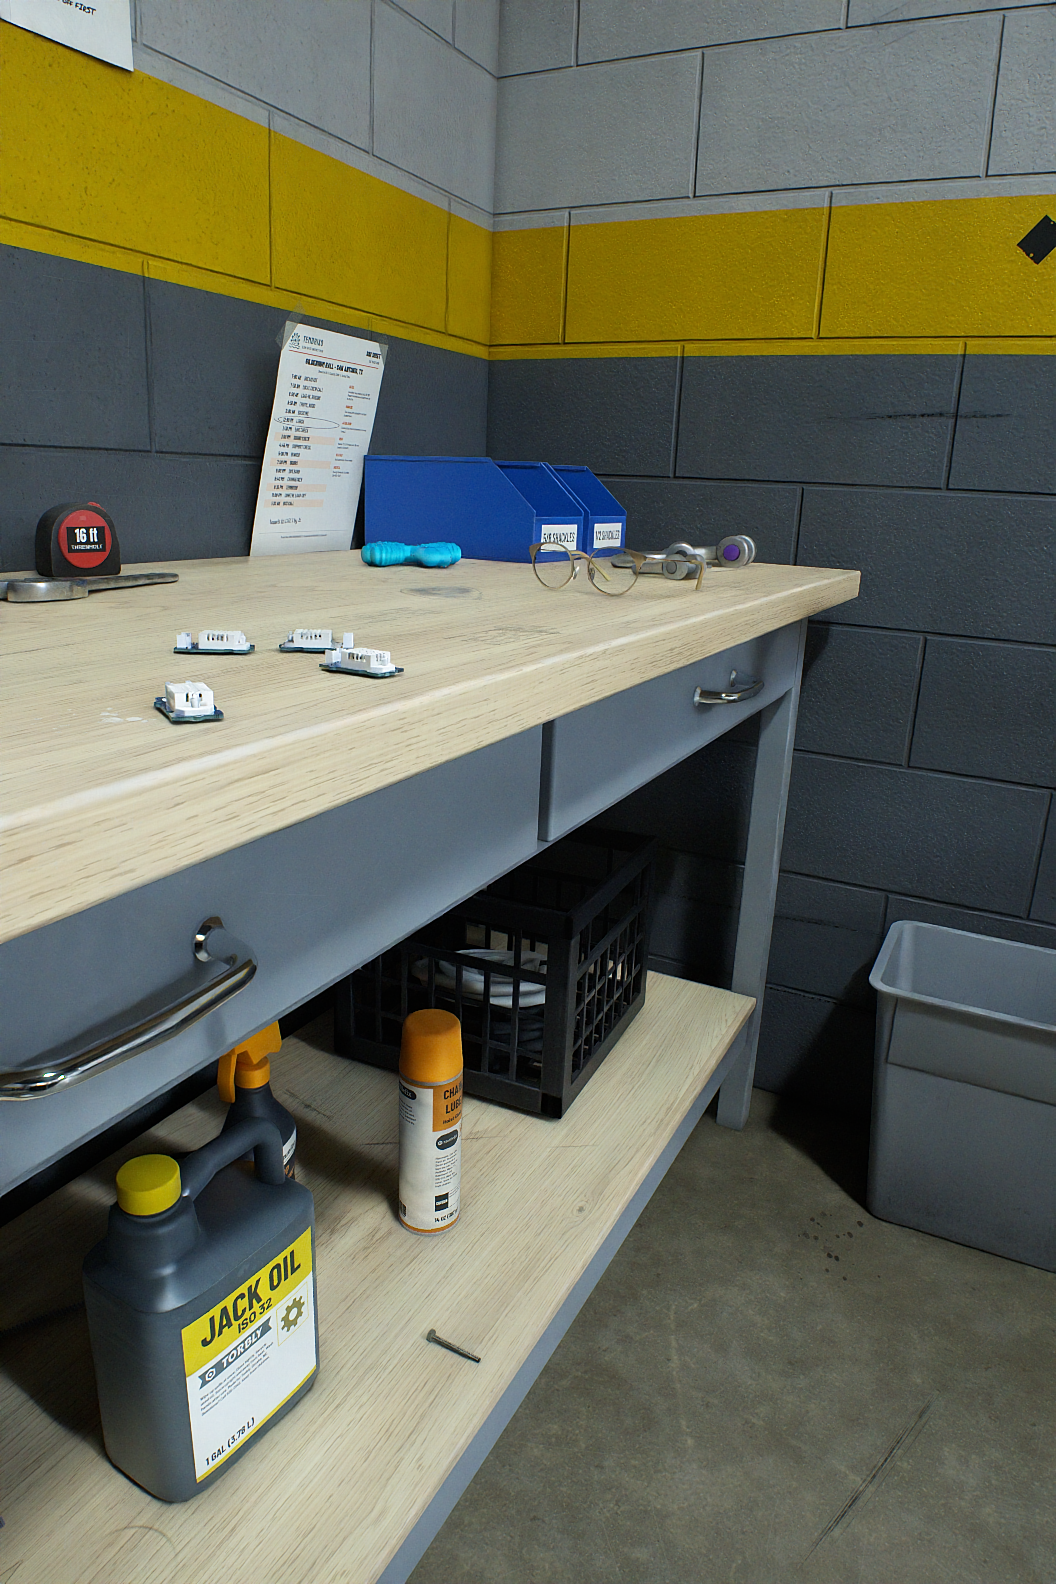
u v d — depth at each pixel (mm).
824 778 1599
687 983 1624
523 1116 1262
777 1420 1124
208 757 353
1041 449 1353
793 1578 948
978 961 1510
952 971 1529
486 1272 1003
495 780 667
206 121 1091
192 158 1084
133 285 1048
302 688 473
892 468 1447
